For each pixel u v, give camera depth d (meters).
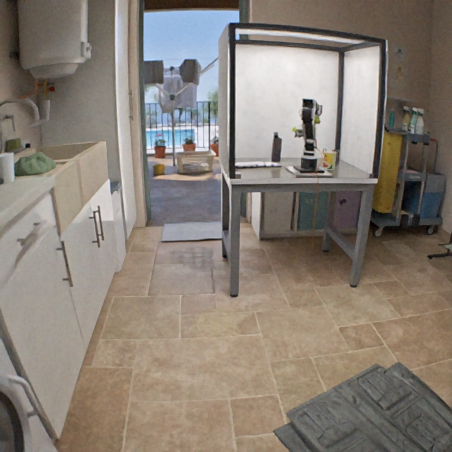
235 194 1.833
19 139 1.763
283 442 1.121
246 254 2.612
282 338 1.712
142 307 1.962
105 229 1.942
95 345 1.629
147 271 2.362
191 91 5.748
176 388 1.394
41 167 1.226
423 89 2.843
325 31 1.539
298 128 1.960
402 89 2.823
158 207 3.638
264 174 1.888
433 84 2.782
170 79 5.469
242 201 3.318
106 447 1.075
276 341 1.691
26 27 1.579
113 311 1.913
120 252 2.383
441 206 2.896
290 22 2.554
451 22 2.352
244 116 2.256
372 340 1.655
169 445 1.113
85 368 1.469
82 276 1.487
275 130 2.311
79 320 1.395
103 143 1.858
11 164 1.055
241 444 1.125
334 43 2.644
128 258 2.540
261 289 2.154
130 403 1.298
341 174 1.930
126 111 2.574
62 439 1.078
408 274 2.279
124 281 2.230
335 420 1.191
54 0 1.540
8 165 1.043
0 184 1.009
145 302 2.010
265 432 1.175
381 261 2.478
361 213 1.983
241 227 3.114
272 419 1.235
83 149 1.931
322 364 1.520
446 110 2.659
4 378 0.694
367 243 2.785
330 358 1.555
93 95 2.180
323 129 2.335
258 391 1.381
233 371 1.498
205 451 1.094
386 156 2.610
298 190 1.859
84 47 1.786
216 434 1.170
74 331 1.318
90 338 1.522
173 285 2.196
